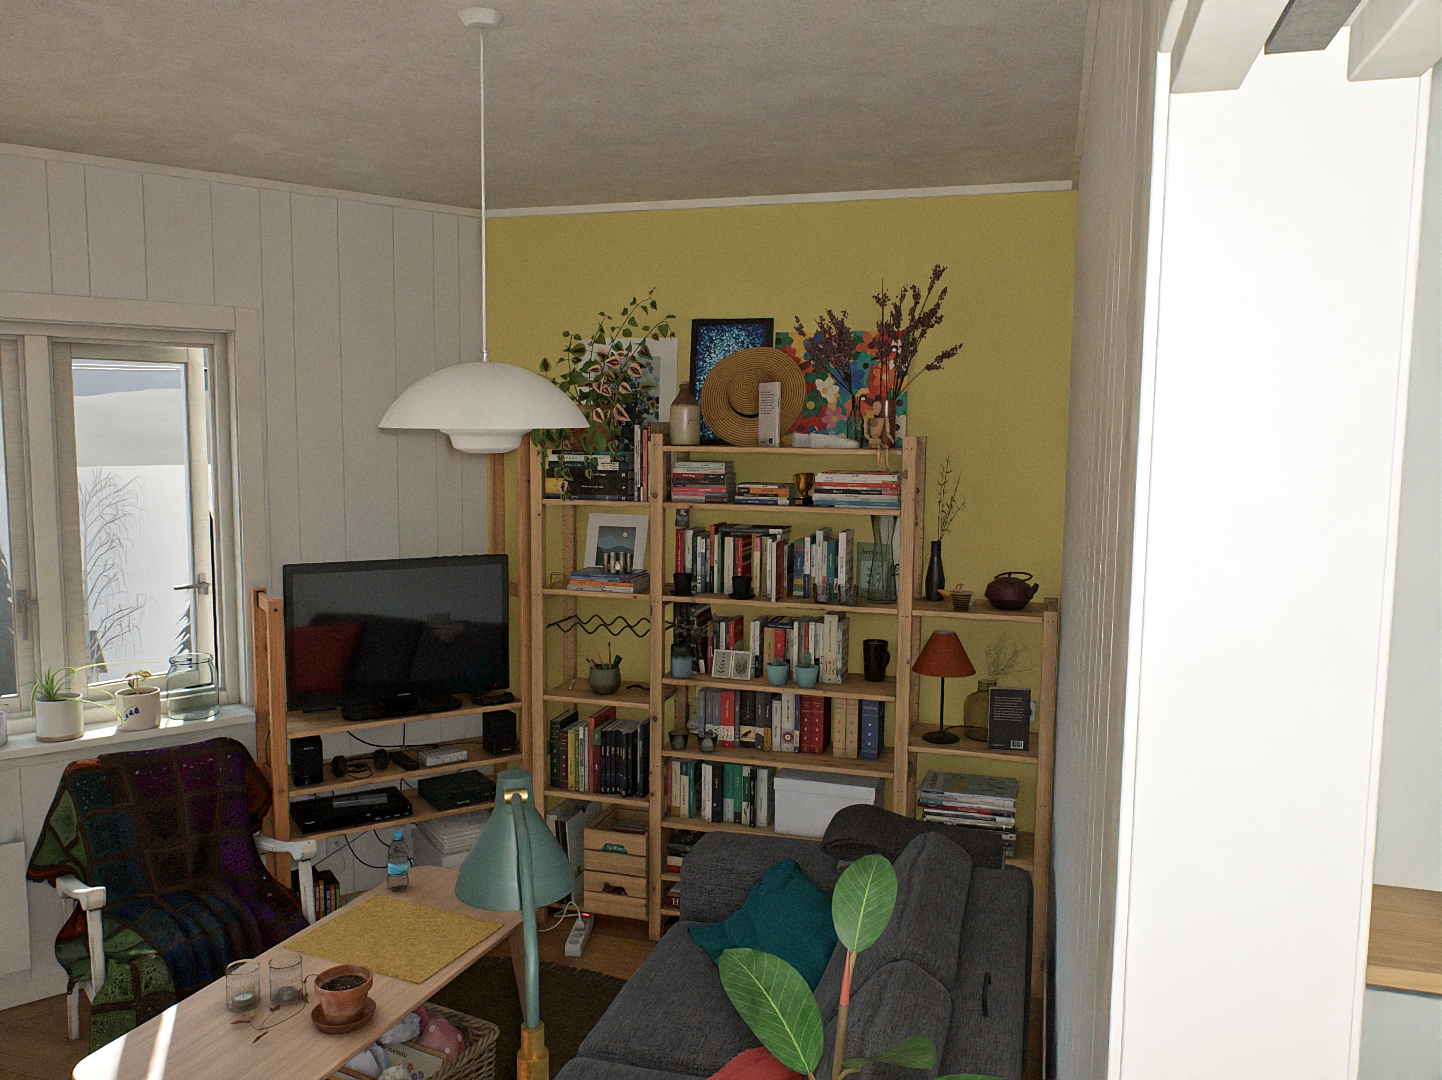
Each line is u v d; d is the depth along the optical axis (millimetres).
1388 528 611
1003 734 3546
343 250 3862
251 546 3743
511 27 2233
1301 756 629
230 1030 2402
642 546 4087
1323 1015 639
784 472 3939
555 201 3988
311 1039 2370
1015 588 3523
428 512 4142
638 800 3886
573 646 4187
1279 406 615
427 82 2601
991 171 3450
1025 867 3513
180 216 3532
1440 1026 1134
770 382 3781
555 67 2482
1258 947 646
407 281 4014
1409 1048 1144
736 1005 1116
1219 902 649
